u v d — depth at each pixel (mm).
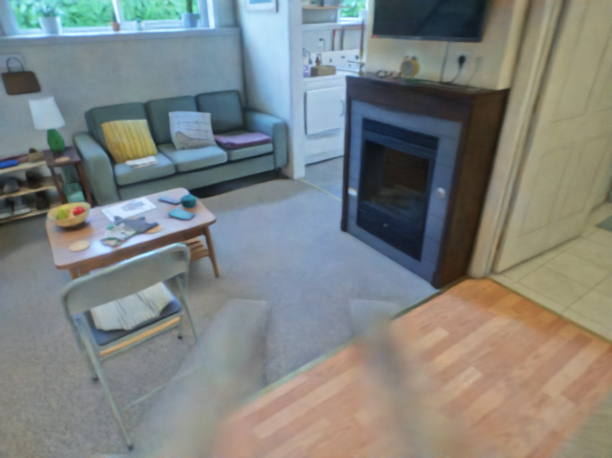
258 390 1745
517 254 2483
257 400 1700
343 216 2935
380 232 2647
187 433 92
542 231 2520
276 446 1517
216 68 3990
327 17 4585
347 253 2722
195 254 2456
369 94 2346
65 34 3210
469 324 2080
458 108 1882
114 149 3154
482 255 2340
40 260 2735
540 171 2198
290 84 3500
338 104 4163
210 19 3895
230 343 130
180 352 1954
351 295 2317
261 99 4039
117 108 3383
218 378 112
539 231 2499
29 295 2389
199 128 3520
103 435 1574
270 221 3171
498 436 1532
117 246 2044
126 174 3048
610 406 620
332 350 1940
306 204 3438
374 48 2424
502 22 1759
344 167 2750
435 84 2047
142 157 3289
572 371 1796
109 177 2992
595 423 596
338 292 2344
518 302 2227
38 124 2859
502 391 1711
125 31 3566
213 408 100
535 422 1580
